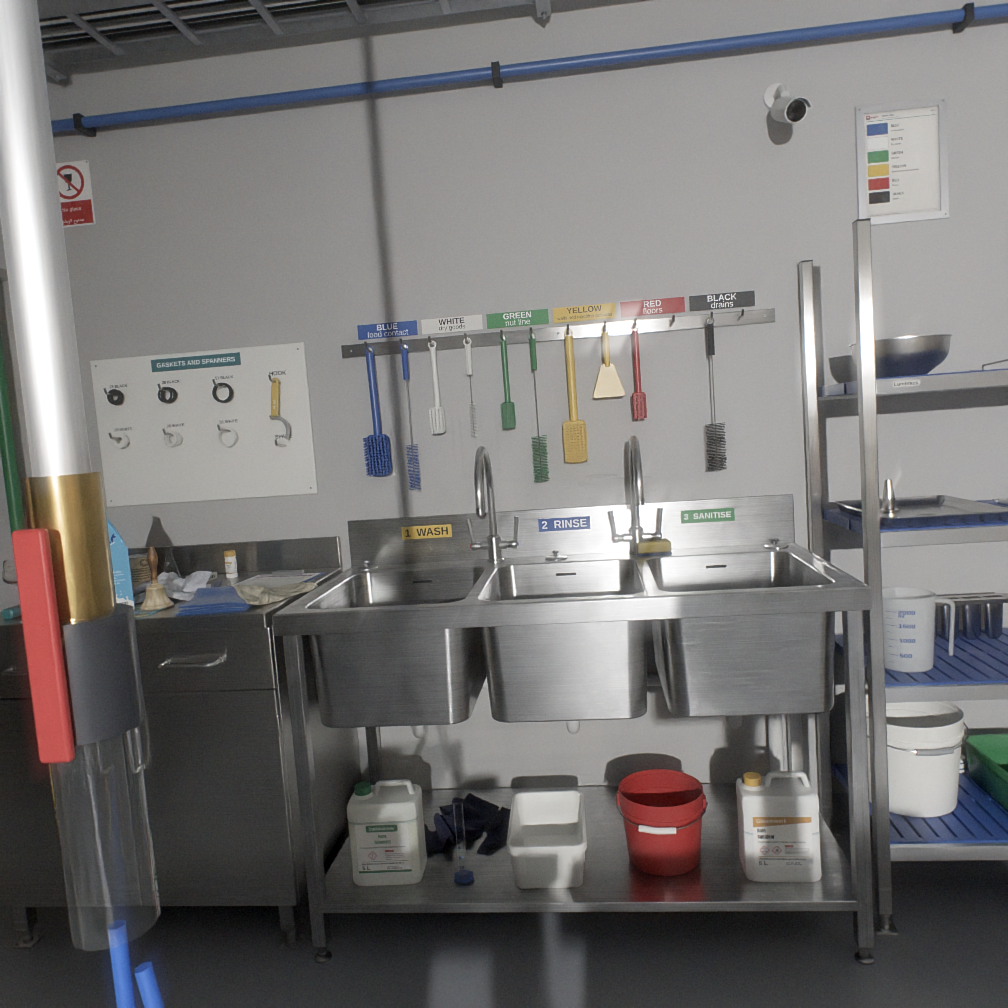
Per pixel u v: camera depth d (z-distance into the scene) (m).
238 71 2.450
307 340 2.505
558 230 2.393
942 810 2.058
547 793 2.235
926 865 2.224
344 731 2.467
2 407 2.527
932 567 2.371
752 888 1.917
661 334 2.390
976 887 2.109
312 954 2.030
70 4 2.136
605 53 2.263
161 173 2.505
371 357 2.423
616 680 1.878
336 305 2.485
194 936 2.141
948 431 2.330
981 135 2.247
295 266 2.487
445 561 2.504
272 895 2.025
